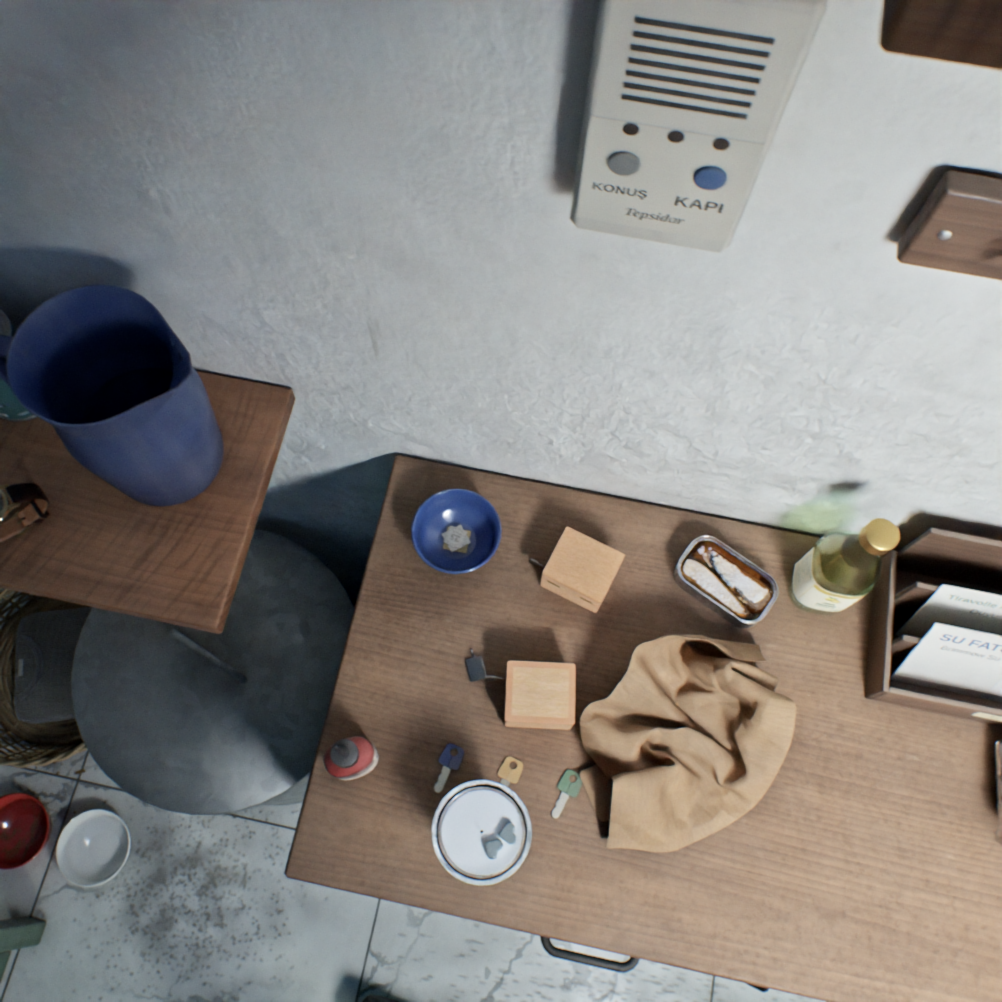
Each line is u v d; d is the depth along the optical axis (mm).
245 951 1684
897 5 203
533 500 1070
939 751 973
